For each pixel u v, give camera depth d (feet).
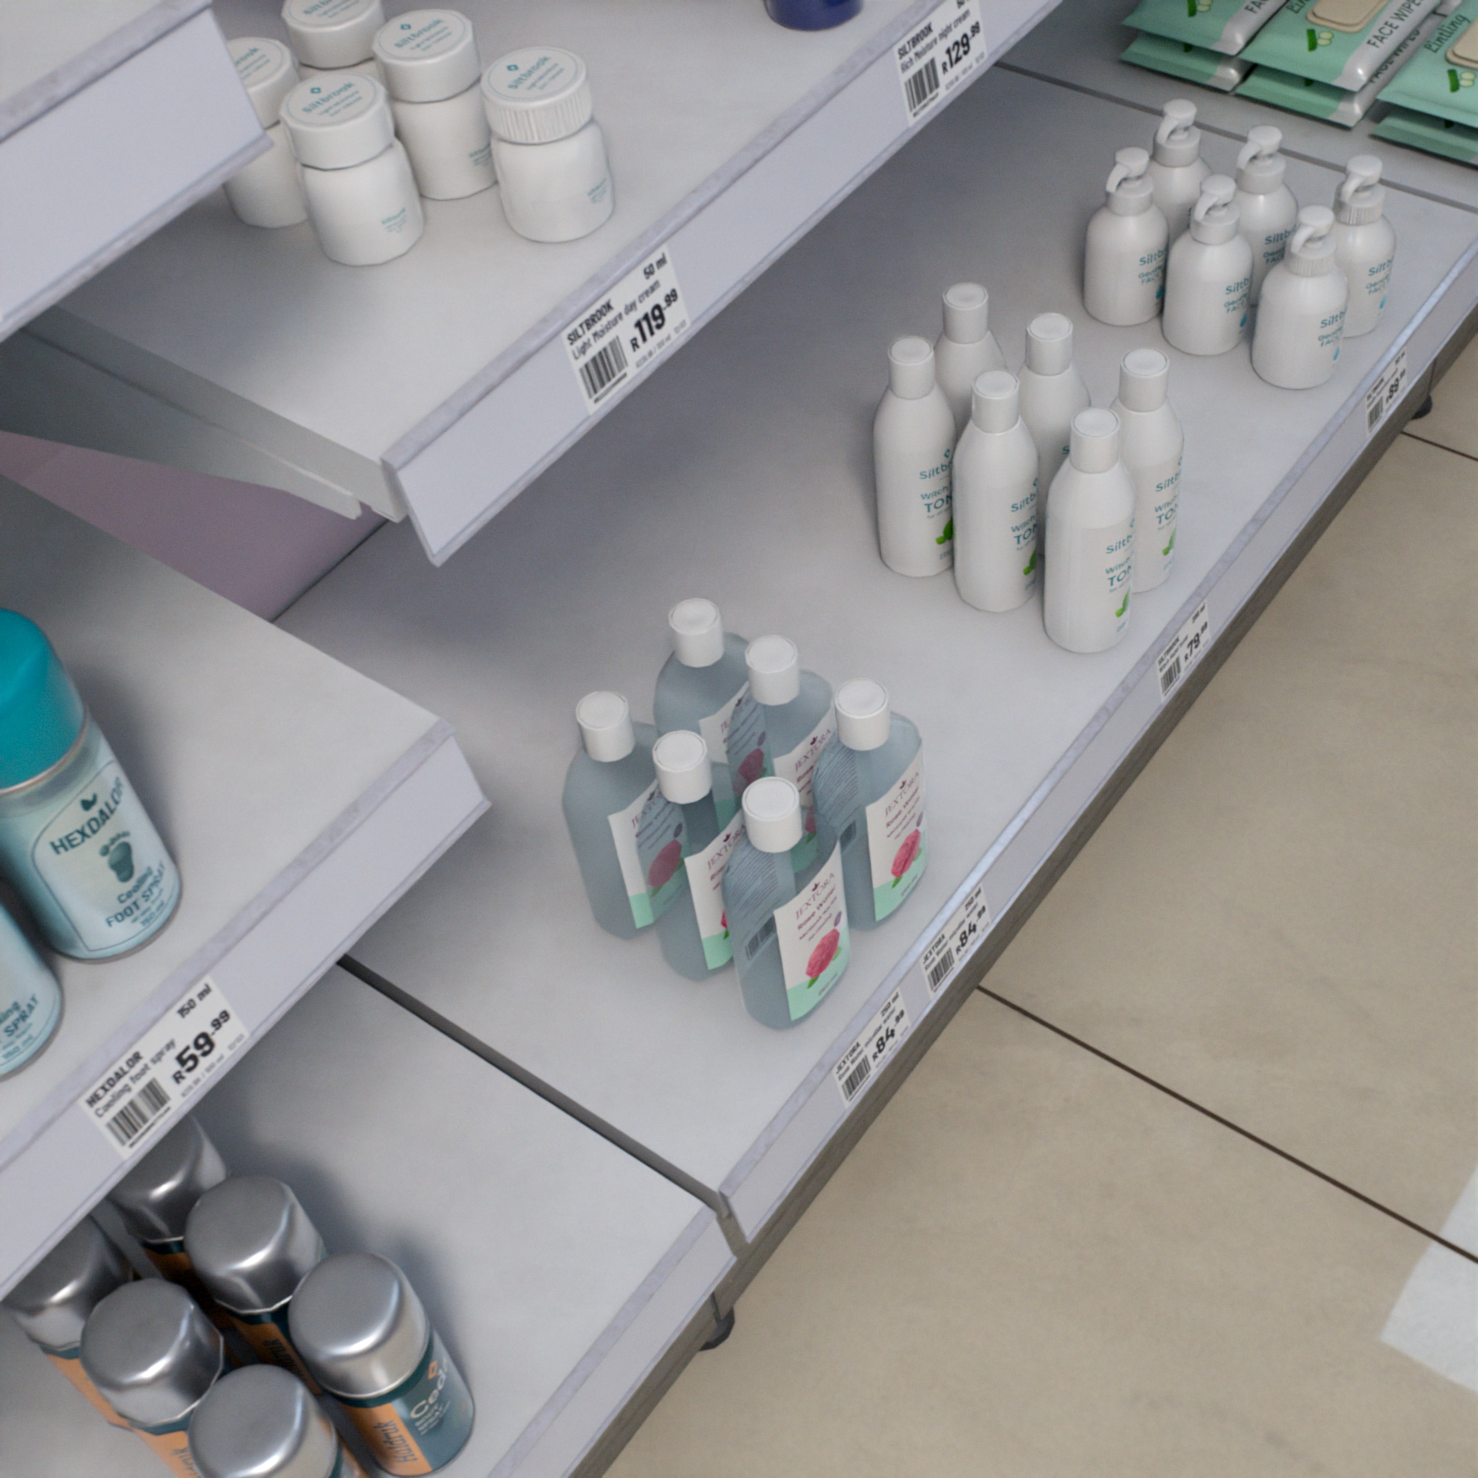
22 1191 2.139
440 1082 3.315
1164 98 4.959
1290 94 4.855
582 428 2.362
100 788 2.105
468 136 2.398
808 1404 3.540
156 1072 2.238
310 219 2.370
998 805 3.584
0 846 2.092
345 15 2.394
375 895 2.429
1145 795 4.343
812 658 3.853
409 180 2.358
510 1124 3.252
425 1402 2.740
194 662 2.554
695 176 2.444
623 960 3.440
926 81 2.694
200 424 2.352
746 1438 3.510
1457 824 4.221
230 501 3.821
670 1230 3.106
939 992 3.496
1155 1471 3.411
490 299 2.321
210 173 1.750
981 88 5.058
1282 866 4.192
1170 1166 3.773
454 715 3.840
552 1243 3.109
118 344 2.354
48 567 2.694
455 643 3.964
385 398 2.222
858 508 4.111
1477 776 4.298
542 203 2.332
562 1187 3.170
